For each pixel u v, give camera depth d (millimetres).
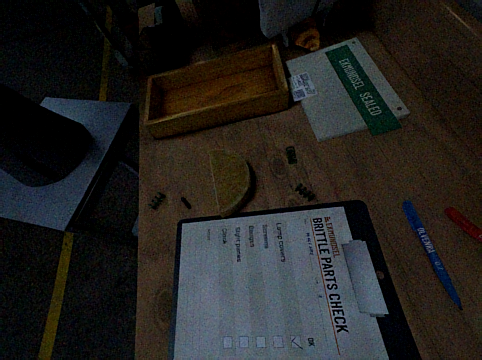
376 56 458
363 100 406
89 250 1496
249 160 419
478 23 315
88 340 1262
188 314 326
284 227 350
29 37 2898
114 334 1245
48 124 576
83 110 730
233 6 506
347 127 392
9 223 1729
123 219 1543
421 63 391
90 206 611
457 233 306
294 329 293
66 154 606
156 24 580
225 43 568
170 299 344
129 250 1436
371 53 464
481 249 295
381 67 445
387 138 381
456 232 307
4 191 644
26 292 1462
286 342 289
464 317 272
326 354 277
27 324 1374
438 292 284
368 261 295
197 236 373
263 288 320
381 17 457
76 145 626
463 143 353
